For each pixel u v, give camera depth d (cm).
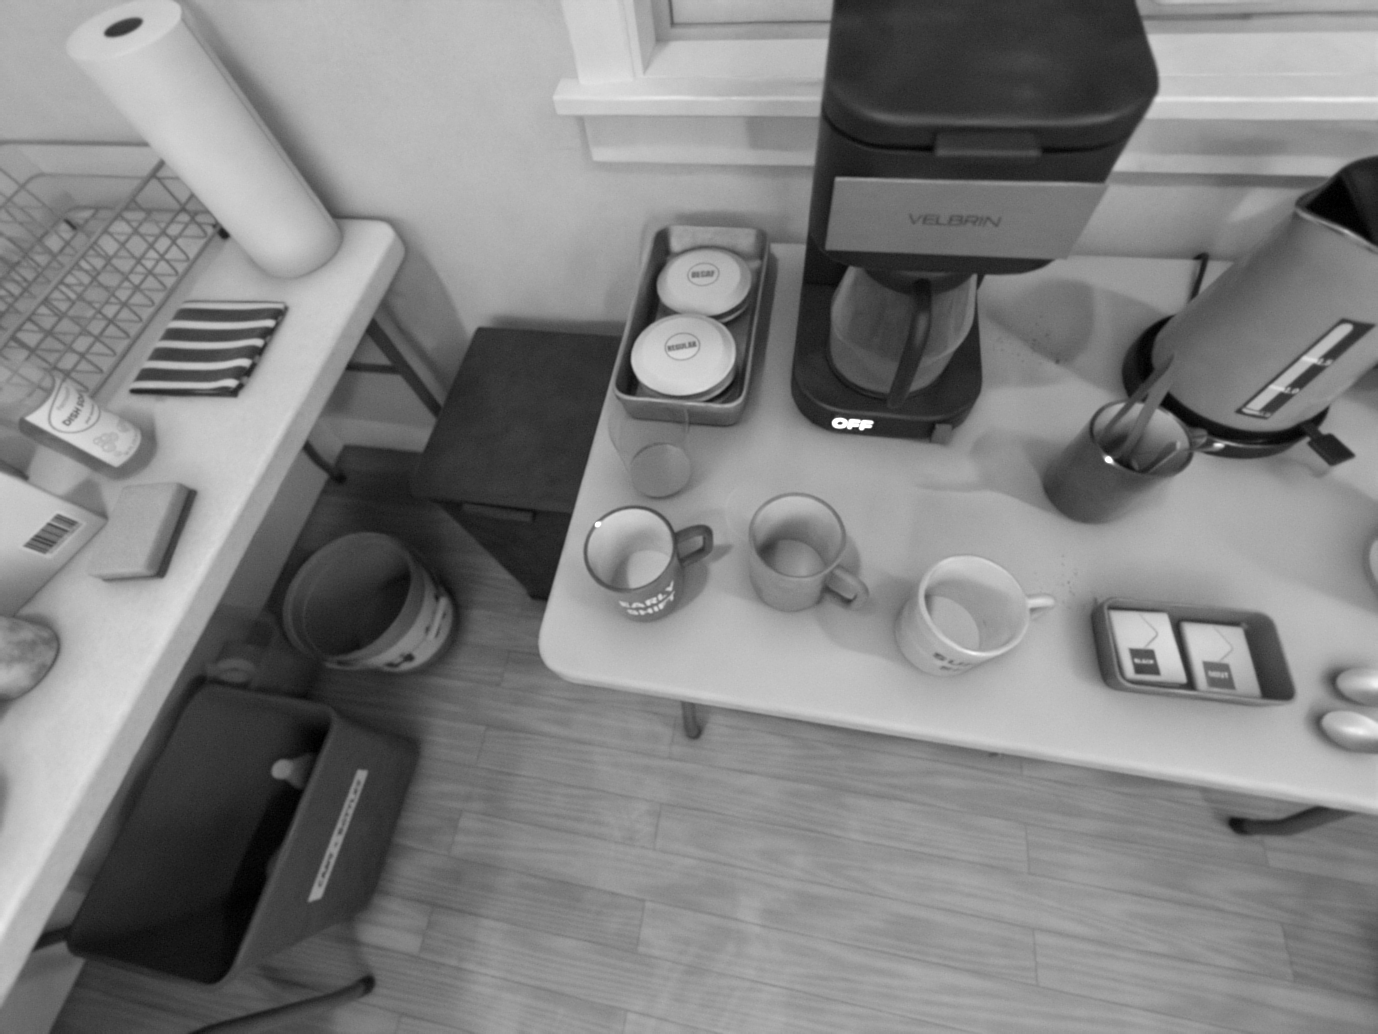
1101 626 50.4
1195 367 55.8
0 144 84.5
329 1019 104.9
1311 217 44.0
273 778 112.4
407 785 120.0
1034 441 61.4
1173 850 105.0
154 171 77.4
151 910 92.7
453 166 81.3
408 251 96.9
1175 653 49.2
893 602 55.1
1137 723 48.7
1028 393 64.2
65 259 90.9
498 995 104.3
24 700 58.4
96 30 62.2
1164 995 96.3
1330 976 95.6
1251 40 59.7
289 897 88.5
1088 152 35.0
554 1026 101.6
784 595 50.8
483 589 140.0
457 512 94.7
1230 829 105.7
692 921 106.6
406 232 93.3
